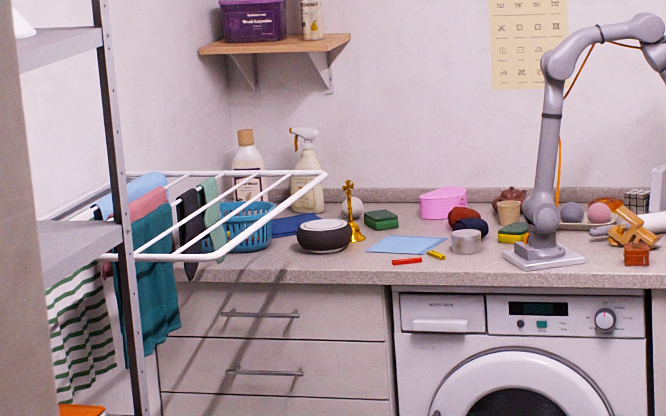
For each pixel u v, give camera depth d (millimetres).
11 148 1230
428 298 3917
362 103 4541
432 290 3910
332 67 4540
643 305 3770
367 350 3976
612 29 3756
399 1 4441
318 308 3987
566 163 4416
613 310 3791
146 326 3361
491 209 4407
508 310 3865
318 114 4585
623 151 4363
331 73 4539
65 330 3393
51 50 2700
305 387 4048
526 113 4414
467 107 4457
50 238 2896
